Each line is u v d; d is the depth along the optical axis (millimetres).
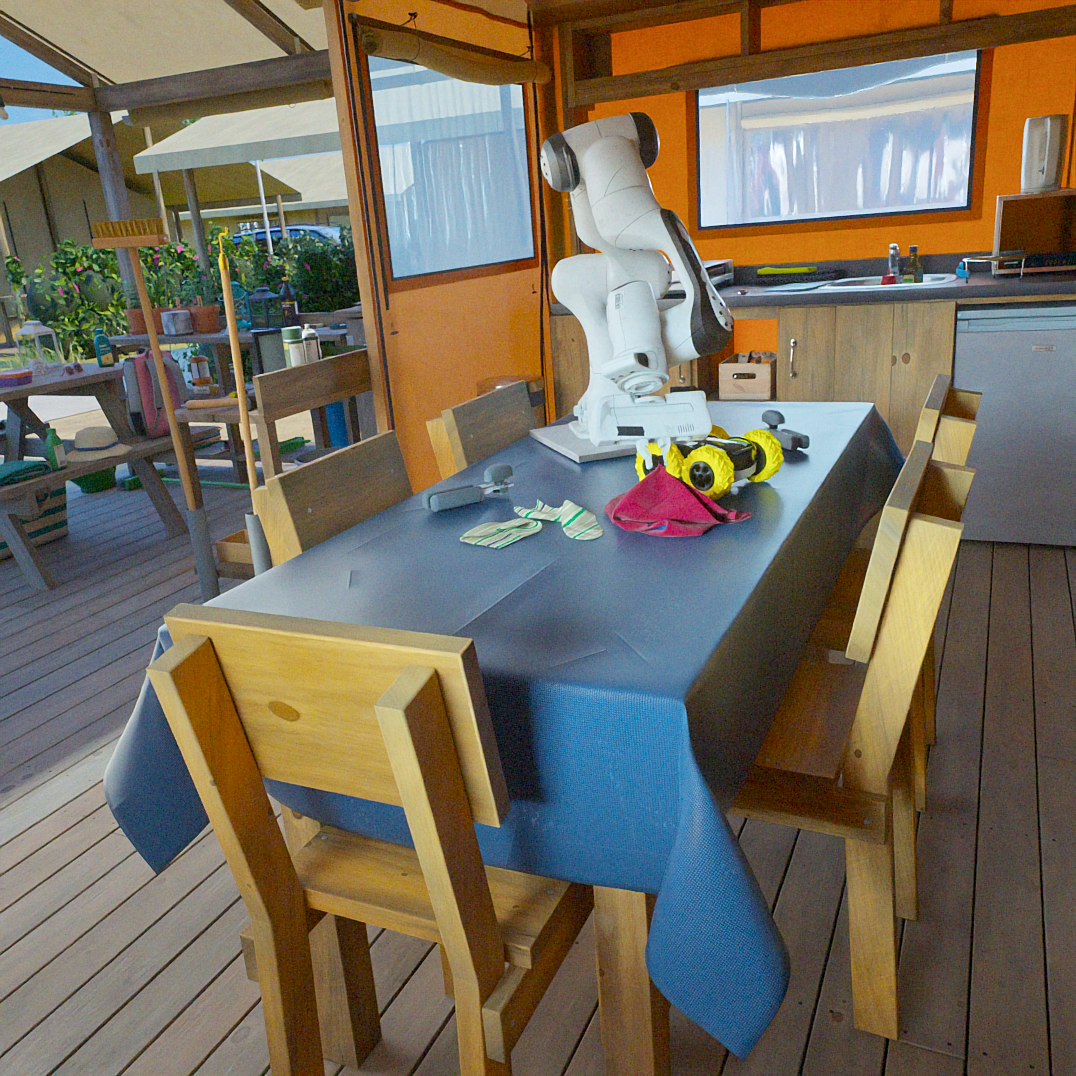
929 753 2296
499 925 1165
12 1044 1667
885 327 3444
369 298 3433
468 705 960
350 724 1050
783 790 1455
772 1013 977
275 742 1123
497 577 1404
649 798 1070
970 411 2066
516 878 1245
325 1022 1550
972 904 1836
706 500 1560
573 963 1734
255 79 5042
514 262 4323
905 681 1348
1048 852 1930
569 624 1221
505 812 1043
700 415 1609
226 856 1161
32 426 4513
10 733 2746
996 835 1990
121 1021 1692
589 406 2138
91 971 1815
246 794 1143
